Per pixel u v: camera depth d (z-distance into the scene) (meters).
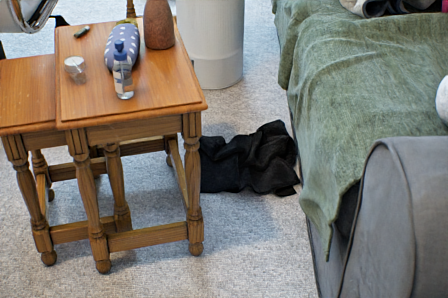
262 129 1.597
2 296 1.211
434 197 0.615
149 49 1.164
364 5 1.215
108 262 1.248
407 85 1.014
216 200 1.446
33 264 1.280
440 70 1.069
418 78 1.042
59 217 1.396
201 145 1.585
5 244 1.326
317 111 1.023
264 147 1.559
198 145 1.095
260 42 2.102
